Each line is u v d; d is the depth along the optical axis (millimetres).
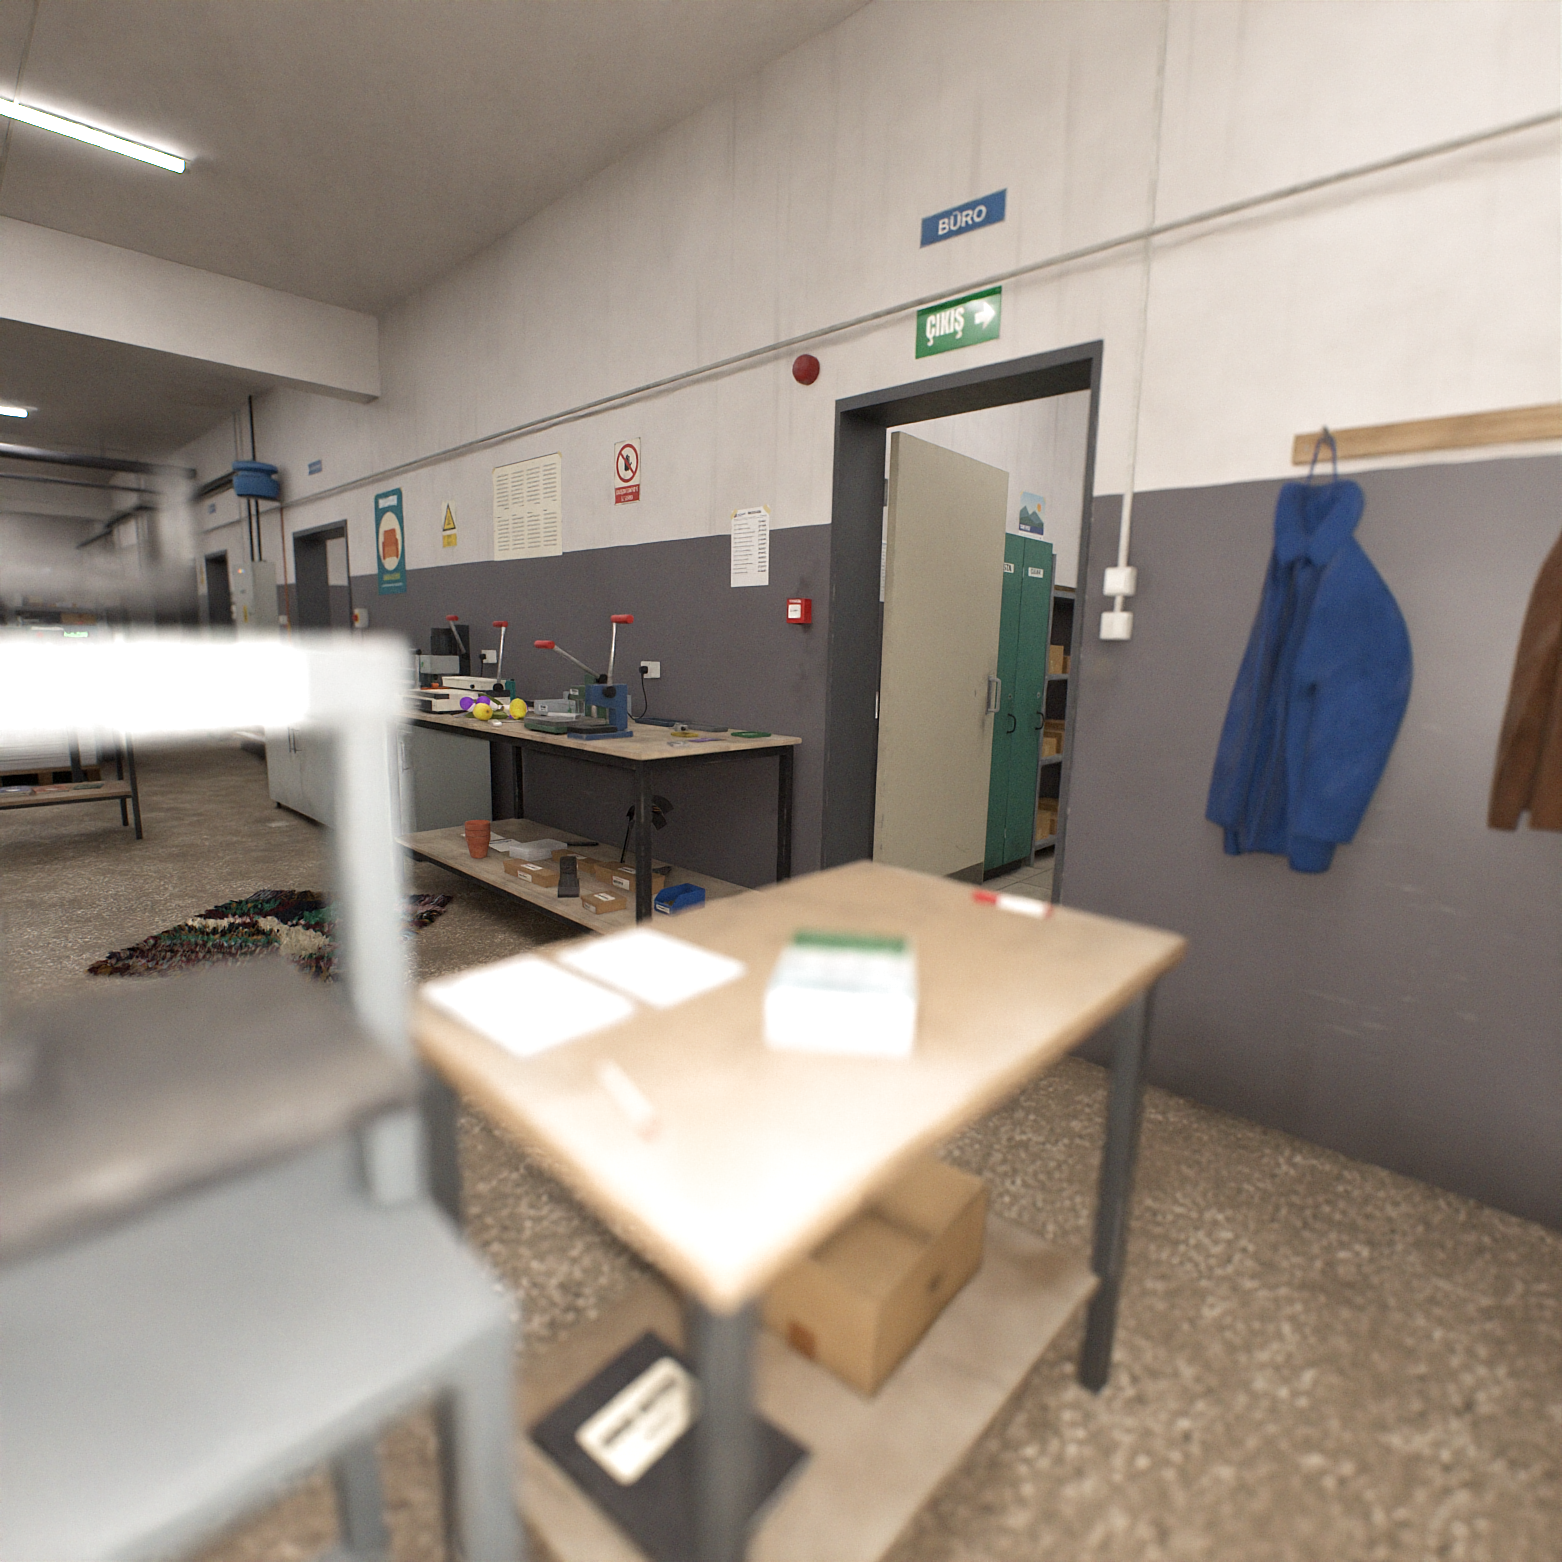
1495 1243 1727
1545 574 1575
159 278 4518
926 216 2566
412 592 5403
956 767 3674
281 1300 598
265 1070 560
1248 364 2007
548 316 4026
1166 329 2127
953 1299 1273
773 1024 889
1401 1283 1614
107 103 3158
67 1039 592
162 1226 669
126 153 3435
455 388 4737
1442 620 1802
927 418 2912
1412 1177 1944
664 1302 1264
